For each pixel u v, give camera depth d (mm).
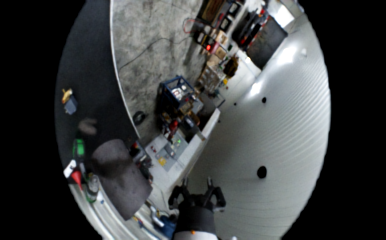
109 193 168
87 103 121
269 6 1943
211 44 1575
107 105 219
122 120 357
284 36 1340
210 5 1039
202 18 1220
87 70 85
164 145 5148
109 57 139
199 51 2493
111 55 142
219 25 1344
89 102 129
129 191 243
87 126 142
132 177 312
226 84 13402
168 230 558
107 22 72
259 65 2877
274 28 1542
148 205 713
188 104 2353
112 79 191
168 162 4686
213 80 3848
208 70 3771
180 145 5656
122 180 252
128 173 307
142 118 2204
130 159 401
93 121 169
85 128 132
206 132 6622
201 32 1560
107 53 126
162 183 3844
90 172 183
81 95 89
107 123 256
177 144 5578
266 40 2096
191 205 116
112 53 142
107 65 147
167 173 4307
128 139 497
